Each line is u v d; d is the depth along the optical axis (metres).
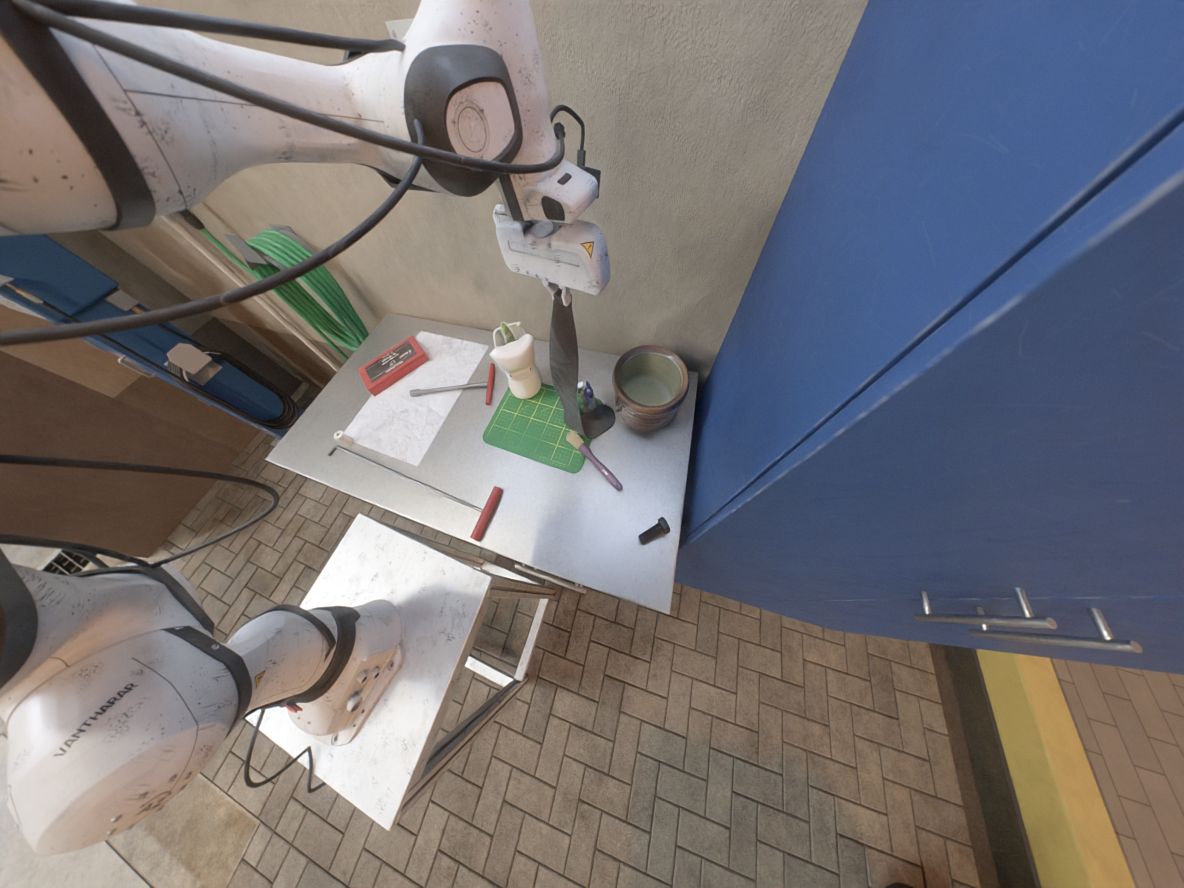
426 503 0.660
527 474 0.684
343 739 0.463
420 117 0.203
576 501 0.647
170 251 1.140
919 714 1.066
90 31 0.097
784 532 0.418
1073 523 0.215
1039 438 0.165
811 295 0.297
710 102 0.388
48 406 1.147
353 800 0.432
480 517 0.618
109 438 1.315
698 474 0.678
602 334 0.819
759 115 0.383
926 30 0.193
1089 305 0.109
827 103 0.339
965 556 0.313
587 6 0.349
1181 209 0.083
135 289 1.308
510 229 0.394
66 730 0.194
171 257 1.179
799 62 0.335
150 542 1.504
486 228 0.652
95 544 1.326
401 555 0.618
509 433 0.738
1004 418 0.162
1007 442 0.175
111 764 0.194
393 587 0.587
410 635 0.544
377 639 0.493
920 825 0.926
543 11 0.363
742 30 0.329
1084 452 0.163
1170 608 0.271
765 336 0.413
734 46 0.341
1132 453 0.153
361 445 0.745
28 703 0.200
